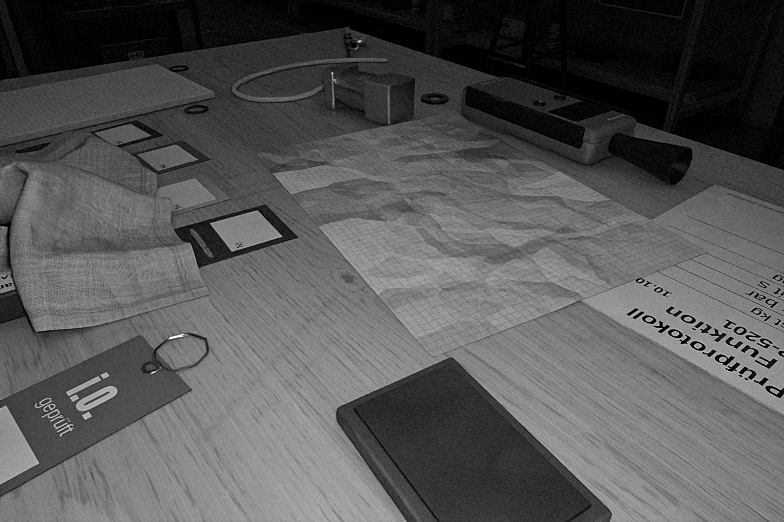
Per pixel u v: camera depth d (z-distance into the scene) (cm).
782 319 32.8
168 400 27.6
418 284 35.5
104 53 338.8
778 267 37.1
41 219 34.2
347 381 28.8
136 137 54.9
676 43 328.6
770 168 49.9
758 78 301.3
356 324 32.4
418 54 80.7
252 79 70.6
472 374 29.2
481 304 33.9
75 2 335.8
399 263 37.4
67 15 315.7
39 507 23.0
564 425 26.5
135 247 37.1
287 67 74.0
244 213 42.7
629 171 49.3
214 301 34.1
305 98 64.8
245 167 49.6
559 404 27.6
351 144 53.7
